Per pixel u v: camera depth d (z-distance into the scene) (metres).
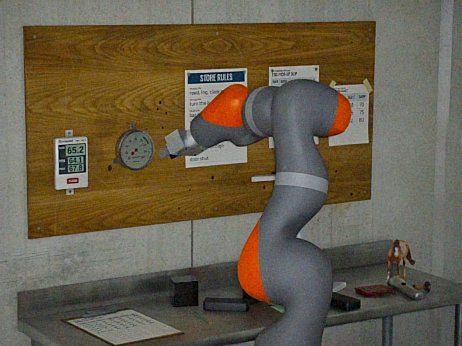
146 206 3.707
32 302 3.539
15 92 3.439
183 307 3.657
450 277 4.367
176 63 3.694
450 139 4.308
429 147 4.317
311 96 3.011
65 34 3.483
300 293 2.933
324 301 2.959
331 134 3.088
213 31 3.750
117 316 3.537
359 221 4.190
